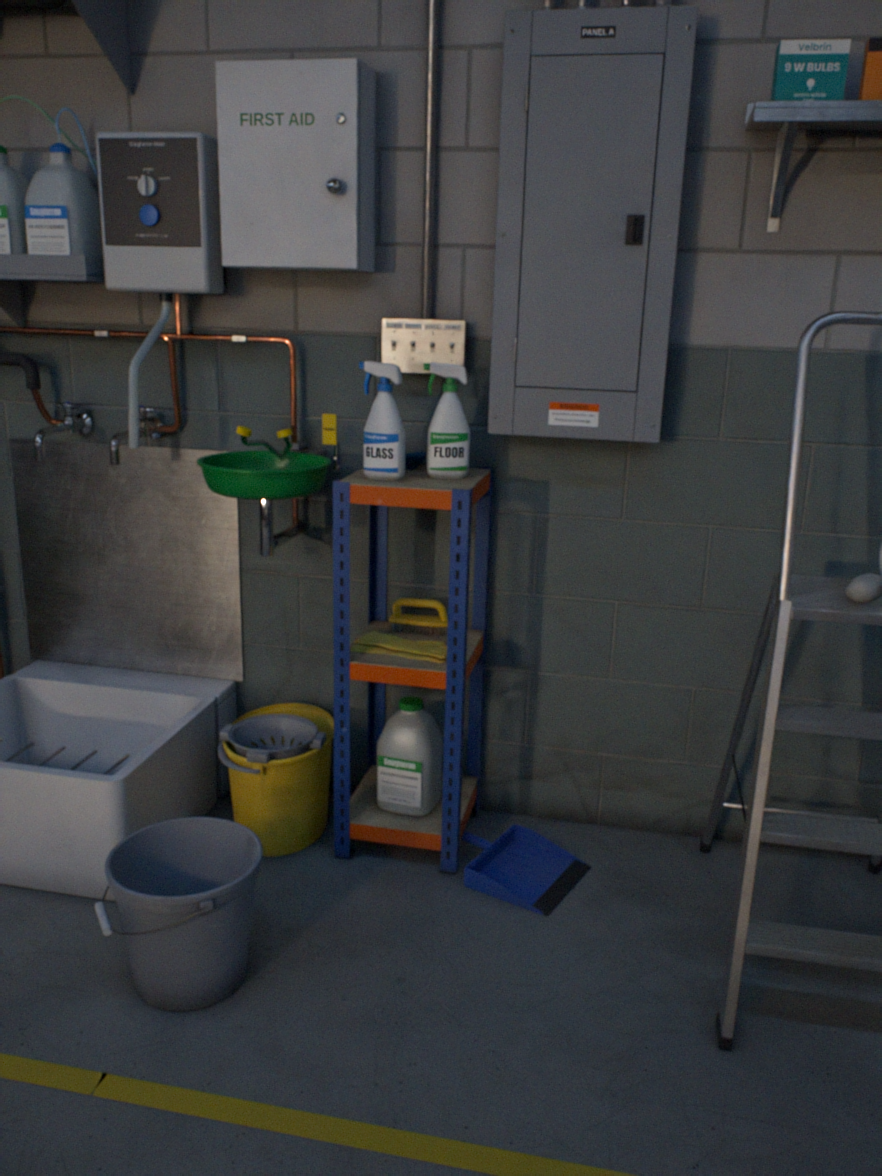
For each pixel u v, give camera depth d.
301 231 2.151
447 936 2.082
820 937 1.795
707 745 2.432
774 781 2.422
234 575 2.563
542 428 2.201
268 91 2.085
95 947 2.013
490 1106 1.642
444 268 2.249
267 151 2.119
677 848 2.452
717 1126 1.615
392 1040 1.783
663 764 2.469
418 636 2.402
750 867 1.778
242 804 2.334
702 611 2.344
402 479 2.172
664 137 1.991
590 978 1.964
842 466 2.189
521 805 2.582
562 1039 1.797
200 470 2.502
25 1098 1.630
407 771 2.333
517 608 2.436
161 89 2.268
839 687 2.326
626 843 2.468
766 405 2.187
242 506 2.512
